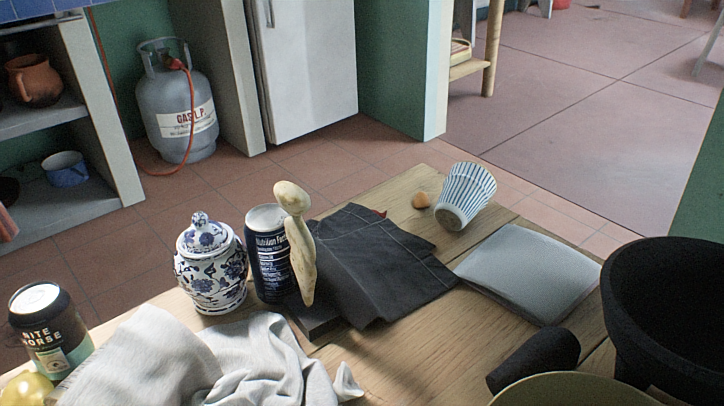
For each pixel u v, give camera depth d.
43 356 0.549
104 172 2.142
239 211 2.085
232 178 2.281
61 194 2.127
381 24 2.385
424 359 0.592
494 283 0.658
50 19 1.756
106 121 1.933
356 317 0.617
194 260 0.603
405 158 2.376
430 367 0.583
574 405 0.500
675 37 3.545
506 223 0.787
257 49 2.182
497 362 0.586
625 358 0.502
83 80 1.824
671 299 0.571
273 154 2.437
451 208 0.740
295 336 0.611
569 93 2.881
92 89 1.855
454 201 0.744
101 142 1.954
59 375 0.568
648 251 0.567
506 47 3.481
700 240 0.567
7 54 1.952
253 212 0.626
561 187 2.157
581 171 2.249
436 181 0.881
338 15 2.312
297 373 0.536
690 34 3.585
